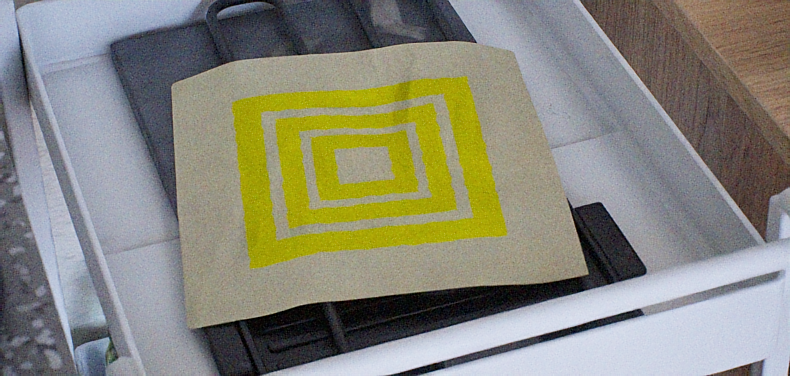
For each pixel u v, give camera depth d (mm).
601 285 1166
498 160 1234
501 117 1266
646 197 1239
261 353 1129
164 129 1283
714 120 1262
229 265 1176
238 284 1163
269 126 1262
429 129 1257
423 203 1204
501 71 1312
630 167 1263
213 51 1351
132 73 1334
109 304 1119
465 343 984
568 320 998
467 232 1183
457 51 1320
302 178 1223
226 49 1329
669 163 1224
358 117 1272
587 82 1330
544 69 1351
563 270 1159
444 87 1288
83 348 1529
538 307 997
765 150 1198
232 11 1396
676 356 1100
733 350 1113
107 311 1142
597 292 1005
